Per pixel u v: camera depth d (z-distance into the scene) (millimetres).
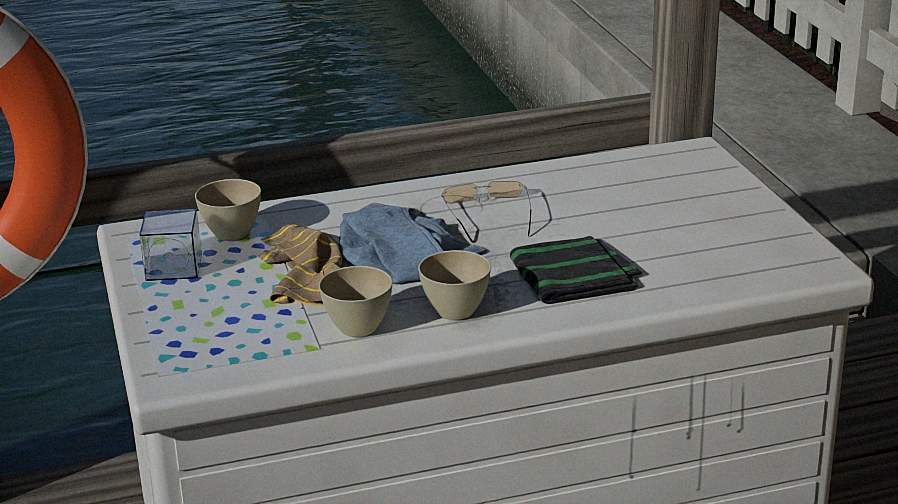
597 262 2221
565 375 2139
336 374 2006
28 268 2409
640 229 2345
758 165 3877
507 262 2261
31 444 3839
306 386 1997
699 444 2265
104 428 3895
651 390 2197
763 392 2255
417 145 2711
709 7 2652
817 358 2260
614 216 2386
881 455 2761
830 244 2286
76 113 2340
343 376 2008
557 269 2205
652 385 2194
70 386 4074
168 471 2027
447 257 2146
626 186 2482
